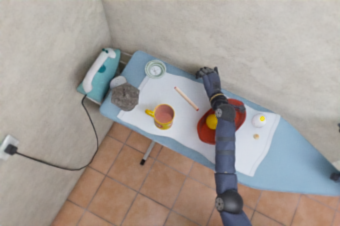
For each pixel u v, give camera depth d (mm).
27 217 1563
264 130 1306
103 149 2140
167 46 1326
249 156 1264
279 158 1267
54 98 1265
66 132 1530
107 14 1330
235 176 1039
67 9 1069
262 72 1168
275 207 2049
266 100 1334
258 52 1075
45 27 1001
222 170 1033
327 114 1210
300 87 1139
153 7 1133
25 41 942
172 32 1215
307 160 1268
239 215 996
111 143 2157
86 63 1388
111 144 2155
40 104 1186
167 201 2034
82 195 2027
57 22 1049
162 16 1155
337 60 933
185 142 1273
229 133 1046
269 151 1275
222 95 1102
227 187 1021
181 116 1313
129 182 2068
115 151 2138
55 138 1446
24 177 1337
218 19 1023
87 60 1384
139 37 1372
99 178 2070
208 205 2036
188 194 2055
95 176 2073
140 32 1331
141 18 1233
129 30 1360
